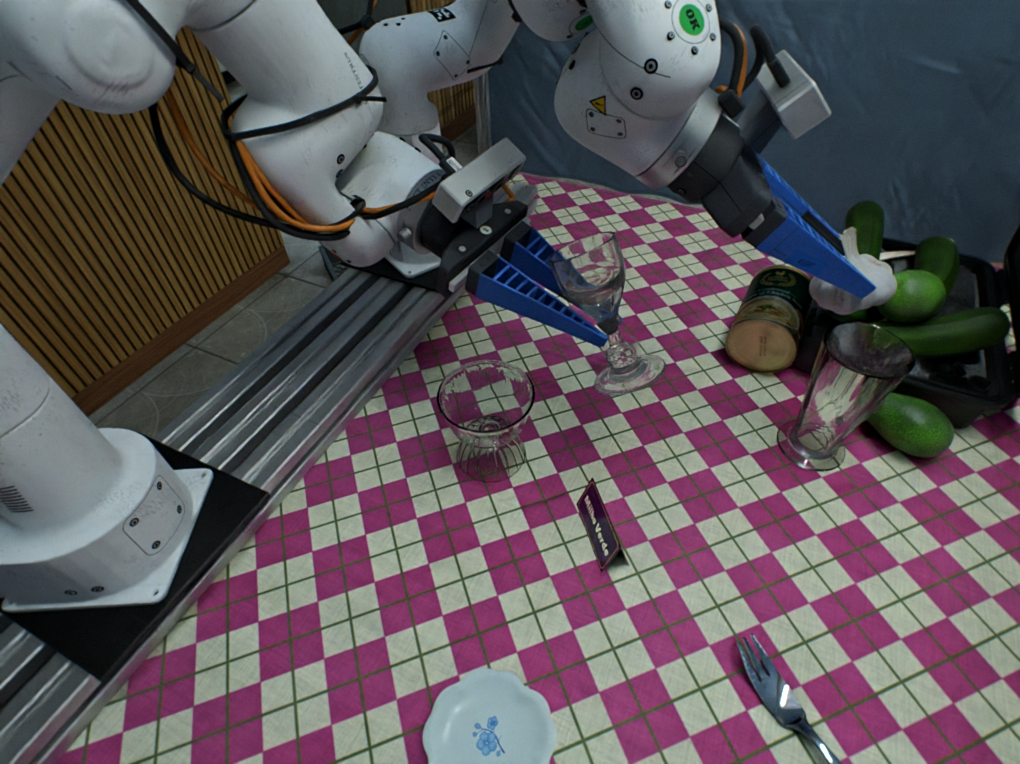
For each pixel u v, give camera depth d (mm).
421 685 442
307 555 521
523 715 419
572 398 653
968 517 535
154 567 456
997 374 588
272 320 1993
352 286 749
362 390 647
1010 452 587
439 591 495
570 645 460
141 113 1563
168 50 319
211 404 610
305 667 453
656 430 617
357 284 752
